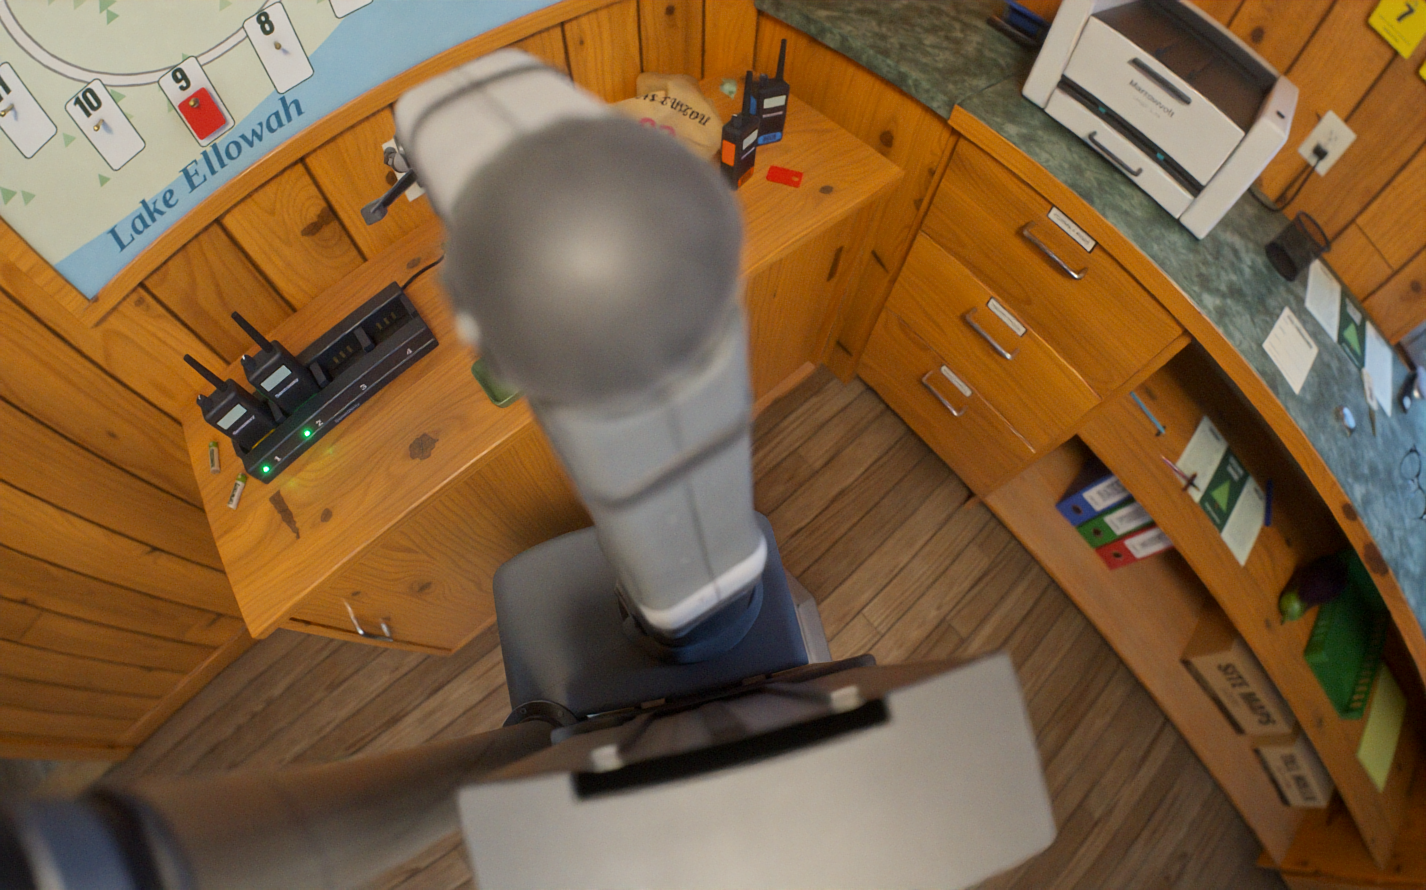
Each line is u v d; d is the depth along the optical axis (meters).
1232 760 1.020
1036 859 1.060
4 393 0.414
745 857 0.182
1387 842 0.527
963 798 0.190
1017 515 1.319
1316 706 0.718
